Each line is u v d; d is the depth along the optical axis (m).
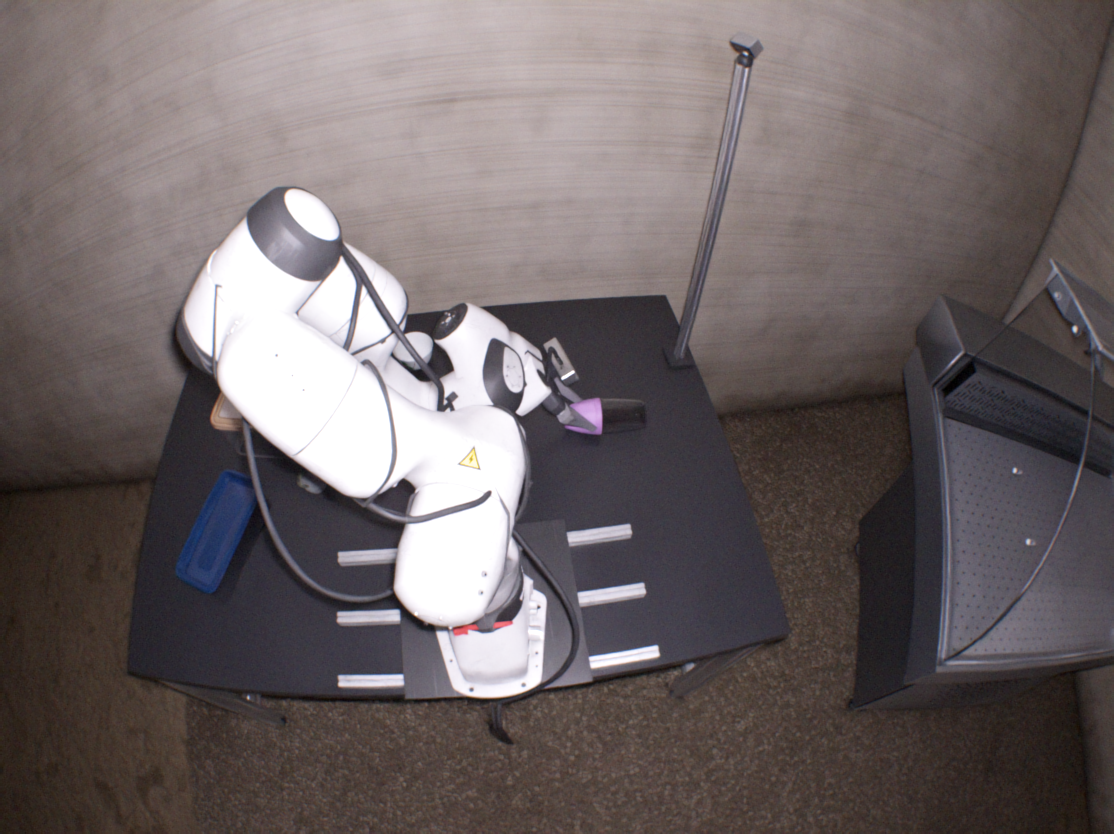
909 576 1.211
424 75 0.921
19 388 1.204
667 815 1.184
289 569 0.881
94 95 0.642
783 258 1.469
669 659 0.812
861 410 2.116
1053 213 1.311
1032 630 0.794
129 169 0.853
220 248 0.415
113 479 1.747
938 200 1.304
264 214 0.390
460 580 0.483
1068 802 0.753
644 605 0.872
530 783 1.253
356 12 0.764
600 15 0.862
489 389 0.736
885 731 1.276
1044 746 1.019
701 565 0.918
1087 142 0.914
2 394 1.183
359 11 0.764
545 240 1.323
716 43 0.926
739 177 1.231
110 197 0.884
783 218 1.349
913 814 1.042
